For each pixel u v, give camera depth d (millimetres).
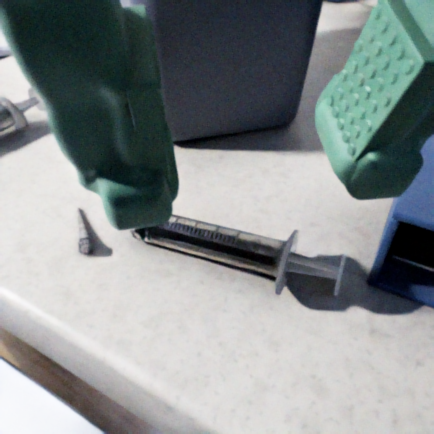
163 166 87
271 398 122
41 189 200
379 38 87
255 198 193
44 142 232
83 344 137
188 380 126
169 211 94
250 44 198
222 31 190
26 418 156
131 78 68
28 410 158
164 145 81
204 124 221
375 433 115
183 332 139
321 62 317
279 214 184
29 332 161
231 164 215
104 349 135
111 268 161
